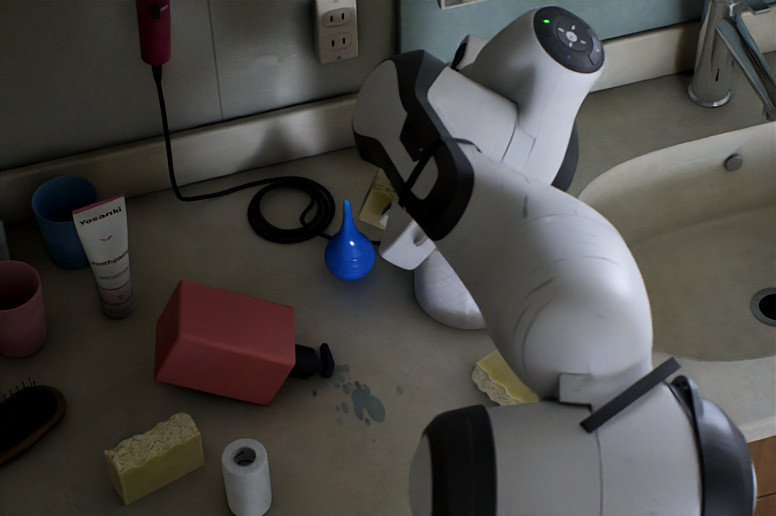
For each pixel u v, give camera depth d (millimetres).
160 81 1849
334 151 2066
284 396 1825
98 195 2001
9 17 1807
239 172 2046
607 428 1078
